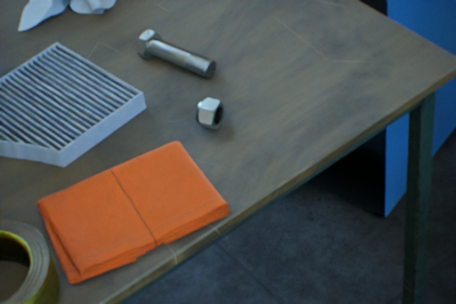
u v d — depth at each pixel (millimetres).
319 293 2083
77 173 1296
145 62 1455
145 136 1335
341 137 1293
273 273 2137
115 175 1263
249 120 1336
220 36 1482
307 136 1301
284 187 1250
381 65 1392
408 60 1394
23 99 1386
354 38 1444
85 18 1556
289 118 1331
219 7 1538
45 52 1456
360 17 1480
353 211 2244
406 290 1737
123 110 1345
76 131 1315
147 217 1209
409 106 1345
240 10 1526
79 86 1396
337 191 2265
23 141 1329
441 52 1400
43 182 1291
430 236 2165
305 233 2211
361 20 1475
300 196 2296
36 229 1154
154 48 1435
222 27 1498
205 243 1203
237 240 2217
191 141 1318
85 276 1151
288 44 1450
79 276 1153
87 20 1551
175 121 1351
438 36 2063
